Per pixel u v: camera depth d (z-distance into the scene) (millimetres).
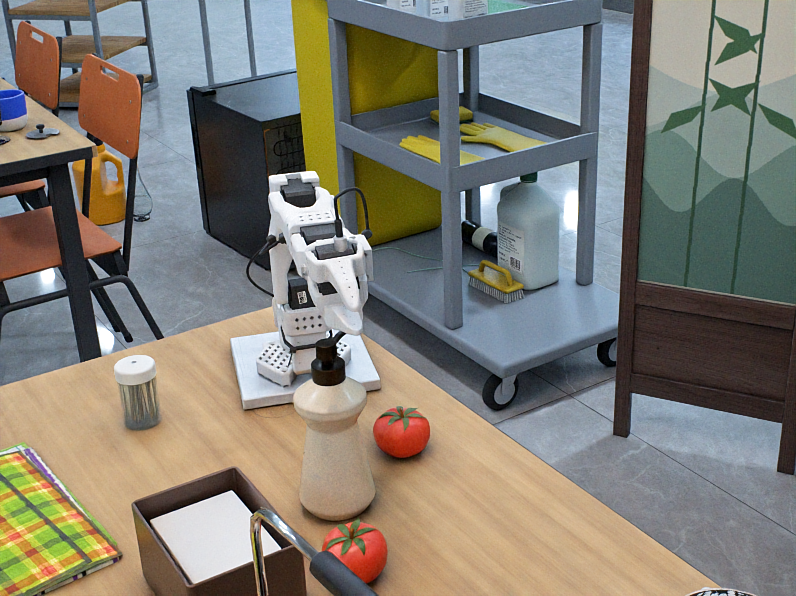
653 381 2429
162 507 970
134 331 3121
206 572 892
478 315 2760
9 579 971
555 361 2861
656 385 2430
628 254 2336
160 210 4009
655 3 2113
